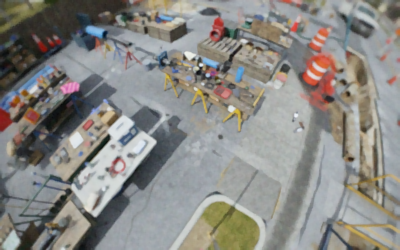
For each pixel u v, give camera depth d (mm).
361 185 3285
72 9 5018
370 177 3135
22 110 2466
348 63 7276
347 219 2317
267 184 2755
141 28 5282
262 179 2812
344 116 3640
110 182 2009
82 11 5459
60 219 1713
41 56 4973
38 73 3894
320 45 5244
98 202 1854
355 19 7305
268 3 8544
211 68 3209
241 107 2695
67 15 4994
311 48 5524
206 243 2157
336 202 2526
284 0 8953
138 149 2216
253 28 4007
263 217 2356
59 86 2930
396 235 1989
